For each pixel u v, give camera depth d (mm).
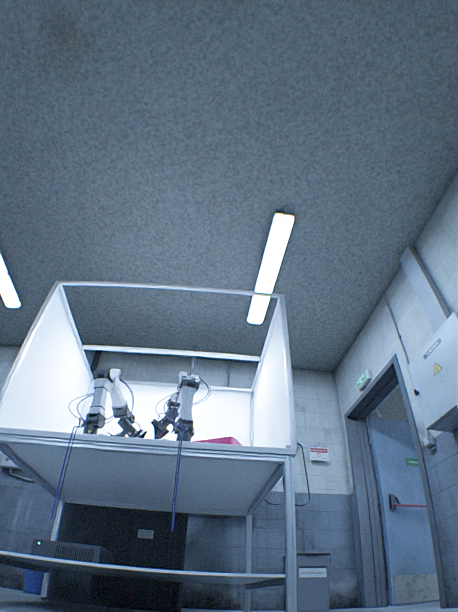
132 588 2161
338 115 1732
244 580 1557
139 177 2191
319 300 3260
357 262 2819
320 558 2766
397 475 3454
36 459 1673
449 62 1309
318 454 3643
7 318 3517
